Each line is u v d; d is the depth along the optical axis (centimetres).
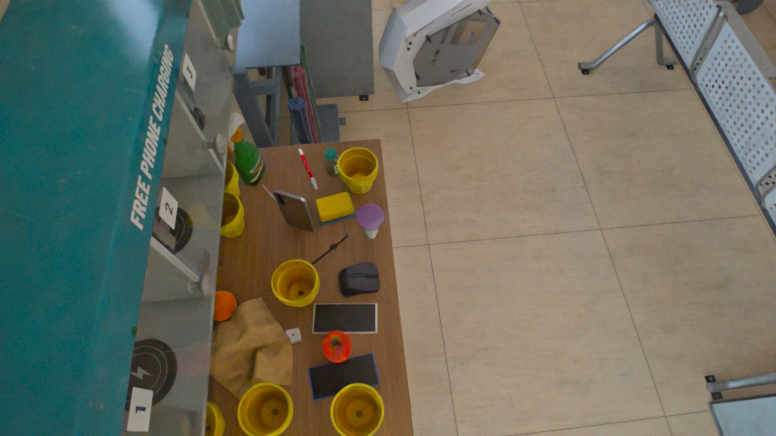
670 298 178.6
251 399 85.1
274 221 110.4
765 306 177.1
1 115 46.3
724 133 172.0
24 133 45.2
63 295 37.2
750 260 186.5
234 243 107.6
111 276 38.7
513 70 236.5
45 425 32.5
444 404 160.0
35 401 33.3
